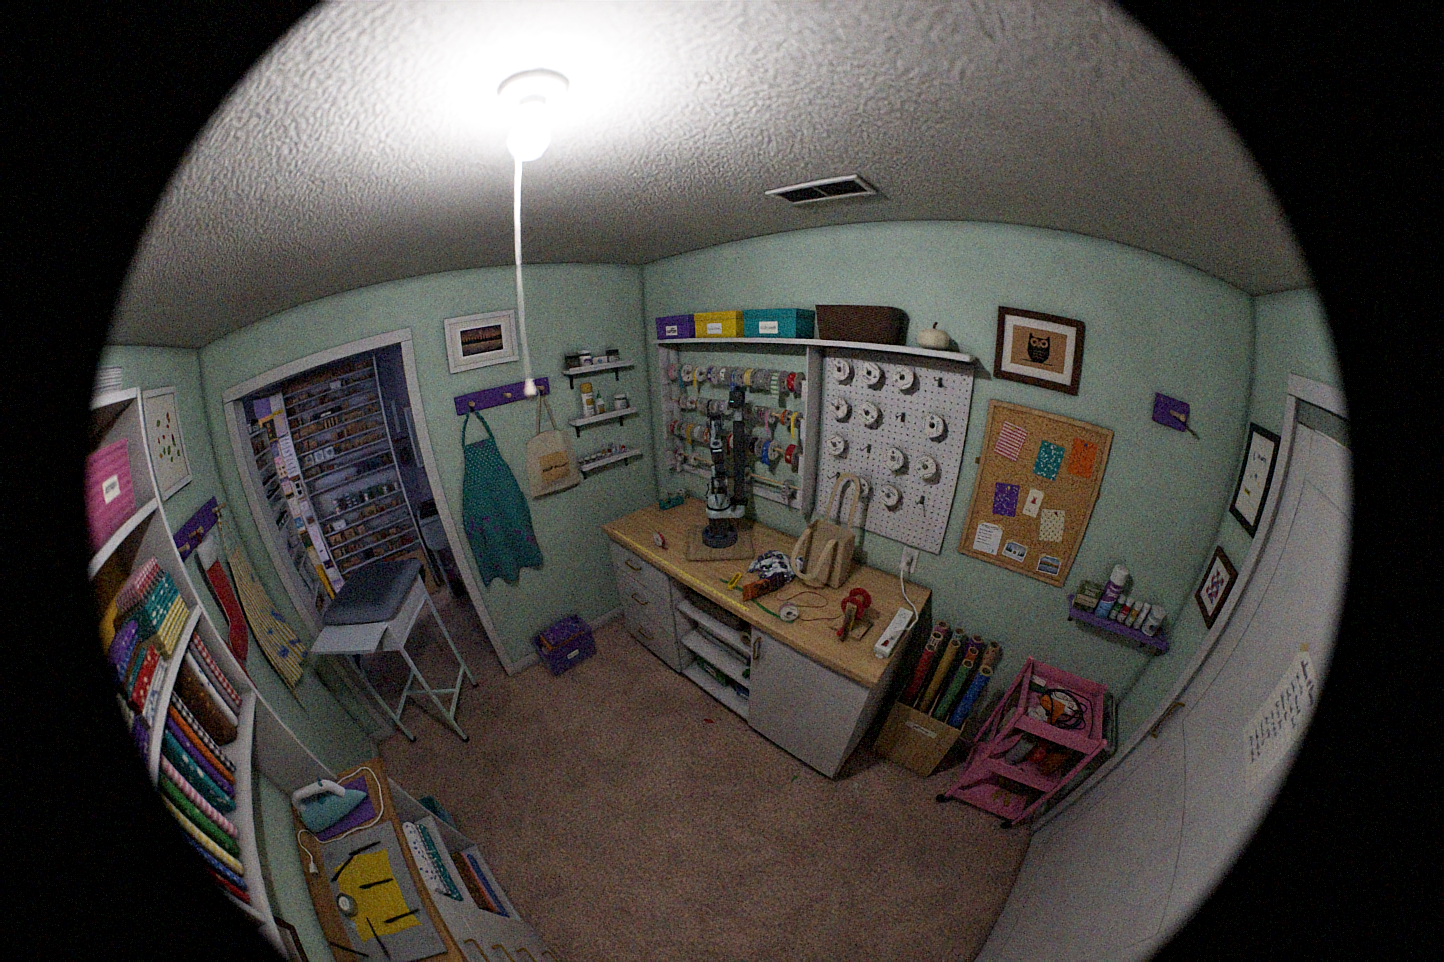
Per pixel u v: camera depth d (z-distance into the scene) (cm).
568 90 33.6
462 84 23.5
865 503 154.8
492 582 188.8
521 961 42.1
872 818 125.4
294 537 133.2
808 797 140.8
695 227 129.8
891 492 138.7
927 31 17.0
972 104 30.1
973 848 96.6
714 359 189.4
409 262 96.9
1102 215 45.5
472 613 259.5
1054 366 86.6
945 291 104.9
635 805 138.8
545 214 92.4
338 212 40.2
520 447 184.0
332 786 46.7
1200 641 45.3
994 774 121.5
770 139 57.7
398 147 31.3
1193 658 45.4
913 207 88.5
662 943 76.6
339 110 13.5
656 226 124.6
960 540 128.8
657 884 102.7
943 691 148.7
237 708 28.8
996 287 92.0
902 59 24.8
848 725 123.0
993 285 92.4
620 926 82.2
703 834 126.2
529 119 32.2
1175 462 61.7
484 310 148.1
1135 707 70.3
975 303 99.2
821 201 96.0
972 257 93.3
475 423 162.3
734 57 30.2
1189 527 59.9
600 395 203.6
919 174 64.3
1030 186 50.5
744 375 165.7
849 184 78.0
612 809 135.8
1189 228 22.6
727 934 81.3
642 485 252.9
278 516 123.0
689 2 17.9
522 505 191.6
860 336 119.5
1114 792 54.2
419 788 121.7
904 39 20.2
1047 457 97.2
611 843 119.3
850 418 147.3
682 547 184.3
